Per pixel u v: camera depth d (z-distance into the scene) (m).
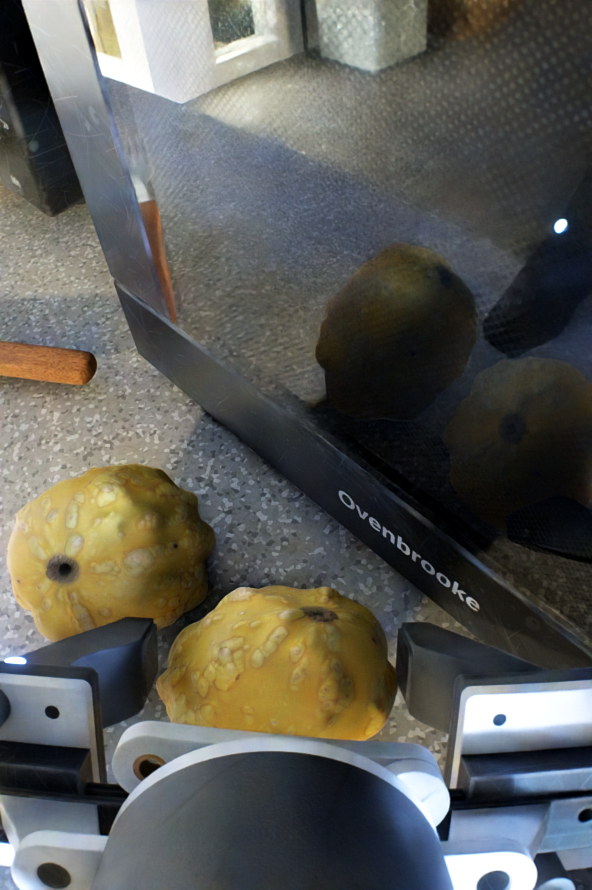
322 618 0.183
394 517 0.217
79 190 0.400
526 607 0.186
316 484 0.250
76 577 0.203
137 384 0.332
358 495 0.228
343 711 0.171
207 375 0.267
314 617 0.183
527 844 0.104
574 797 0.115
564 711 0.123
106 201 0.236
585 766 0.117
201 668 0.180
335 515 0.255
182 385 0.299
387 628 0.248
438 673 0.171
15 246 0.417
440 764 0.216
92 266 0.393
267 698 0.168
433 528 0.202
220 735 0.107
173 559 0.218
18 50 0.318
